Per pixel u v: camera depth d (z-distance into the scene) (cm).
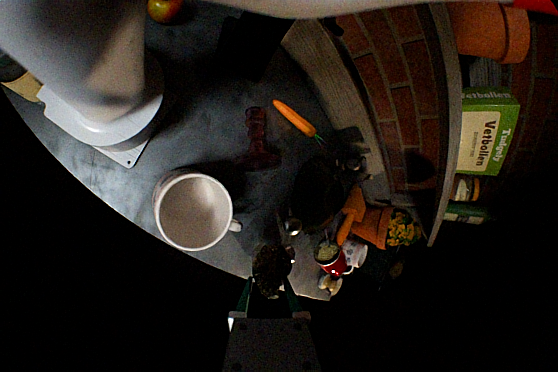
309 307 170.4
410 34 19.5
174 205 22.1
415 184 53.2
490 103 10.9
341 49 32.2
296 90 36.9
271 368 6.7
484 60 10.8
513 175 18.5
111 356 51.1
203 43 22.0
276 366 6.9
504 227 28.6
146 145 19.4
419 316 91.8
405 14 16.6
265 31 20.4
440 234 64.0
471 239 48.4
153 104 13.8
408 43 21.4
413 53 22.4
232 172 28.6
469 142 18.2
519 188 17.8
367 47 28.1
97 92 6.0
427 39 16.1
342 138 49.1
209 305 111.8
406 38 20.8
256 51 23.1
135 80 8.8
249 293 18.2
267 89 31.7
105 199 16.0
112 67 5.3
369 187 61.1
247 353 7.9
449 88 12.5
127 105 10.5
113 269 68.2
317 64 32.8
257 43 21.9
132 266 76.7
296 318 11.8
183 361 91.6
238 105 28.1
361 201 57.8
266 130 32.5
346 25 26.1
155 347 78.0
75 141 12.4
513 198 21.0
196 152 24.4
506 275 36.5
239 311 13.6
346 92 35.2
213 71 24.2
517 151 14.9
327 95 39.1
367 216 55.8
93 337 46.9
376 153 45.4
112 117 10.2
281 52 33.1
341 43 30.8
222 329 119.4
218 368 114.8
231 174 28.6
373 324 115.3
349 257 50.0
